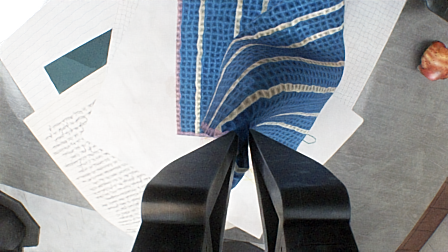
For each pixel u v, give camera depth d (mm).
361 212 347
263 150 105
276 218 103
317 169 82
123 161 329
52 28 264
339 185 70
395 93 272
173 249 65
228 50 223
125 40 263
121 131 311
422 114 280
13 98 305
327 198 68
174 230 70
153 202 72
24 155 343
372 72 264
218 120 147
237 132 129
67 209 543
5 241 510
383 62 259
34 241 598
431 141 294
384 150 303
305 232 67
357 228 361
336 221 67
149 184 75
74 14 256
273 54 186
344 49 240
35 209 555
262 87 151
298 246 63
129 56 270
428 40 244
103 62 276
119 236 566
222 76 196
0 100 308
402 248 1561
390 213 346
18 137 331
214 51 262
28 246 612
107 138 317
